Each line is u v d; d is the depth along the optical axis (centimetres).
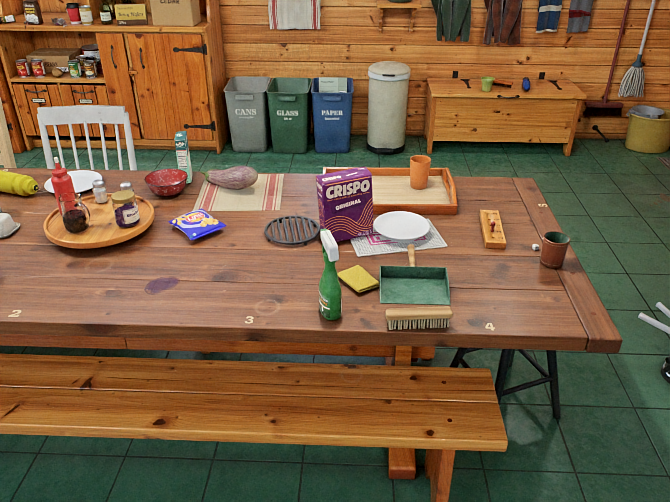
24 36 438.7
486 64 446.6
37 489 201.4
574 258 182.2
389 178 228.2
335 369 185.7
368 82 457.1
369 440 163.9
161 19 397.2
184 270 176.4
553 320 156.7
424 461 211.2
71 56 432.8
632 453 214.3
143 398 175.3
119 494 199.8
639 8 421.6
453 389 178.6
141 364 187.5
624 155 444.0
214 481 204.1
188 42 401.1
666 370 241.0
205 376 183.1
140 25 399.8
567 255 183.6
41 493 200.1
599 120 464.9
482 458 212.4
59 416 169.4
